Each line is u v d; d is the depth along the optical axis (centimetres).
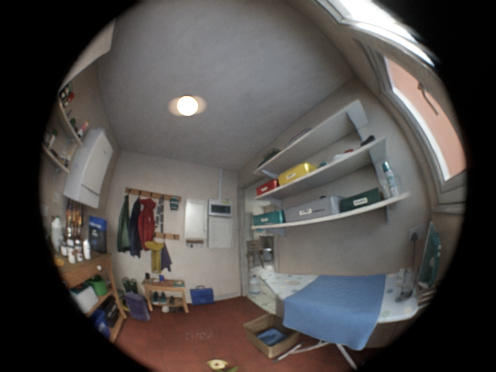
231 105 104.9
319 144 87.8
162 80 63.0
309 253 87.5
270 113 116.7
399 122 33.3
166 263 114.8
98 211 72.1
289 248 107.3
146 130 111.2
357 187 65.5
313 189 98.5
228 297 144.7
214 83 80.0
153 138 127.7
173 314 71.3
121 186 116.9
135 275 85.4
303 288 50.3
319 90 84.7
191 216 156.3
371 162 55.7
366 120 55.8
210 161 201.0
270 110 112.9
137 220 111.3
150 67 46.4
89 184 42.6
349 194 70.2
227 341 47.3
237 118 121.6
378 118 49.6
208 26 31.6
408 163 32.4
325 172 69.2
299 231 102.5
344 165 60.4
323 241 80.1
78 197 26.3
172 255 132.9
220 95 92.7
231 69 69.7
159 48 34.6
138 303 44.0
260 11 23.6
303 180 80.5
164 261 119.0
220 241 170.8
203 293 123.7
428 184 17.0
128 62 29.4
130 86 51.8
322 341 30.4
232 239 181.2
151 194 143.1
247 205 578.9
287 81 80.8
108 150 69.2
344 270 57.3
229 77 76.6
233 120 123.9
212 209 186.7
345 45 27.4
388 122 42.9
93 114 36.7
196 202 166.4
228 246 173.6
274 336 52.3
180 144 150.5
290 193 110.4
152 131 115.9
